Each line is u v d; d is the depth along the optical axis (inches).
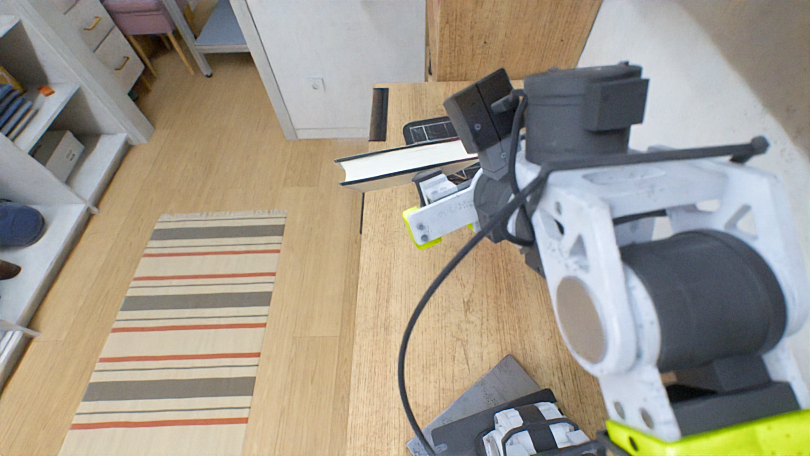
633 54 26.52
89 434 52.01
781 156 16.01
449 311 23.54
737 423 5.17
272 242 68.92
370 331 22.93
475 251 25.91
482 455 17.24
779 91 16.04
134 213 73.54
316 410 53.33
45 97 67.99
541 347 22.19
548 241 6.77
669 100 22.90
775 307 5.17
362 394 20.95
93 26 74.31
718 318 5.16
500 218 6.59
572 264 6.04
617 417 6.23
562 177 7.01
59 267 66.88
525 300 23.85
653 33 24.29
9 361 56.98
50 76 69.32
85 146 79.38
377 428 20.00
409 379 21.34
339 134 83.41
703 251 5.61
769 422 5.08
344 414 52.98
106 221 72.59
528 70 35.80
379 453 19.36
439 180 12.14
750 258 5.39
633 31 26.46
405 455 19.29
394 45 65.80
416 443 19.11
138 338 59.42
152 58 103.23
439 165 13.89
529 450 13.16
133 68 86.68
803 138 15.09
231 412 53.21
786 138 15.78
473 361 21.83
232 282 64.56
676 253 5.63
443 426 19.20
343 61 68.30
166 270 66.11
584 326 5.88
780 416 5.18
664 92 23.34
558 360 21.76
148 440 51.46
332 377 55.78
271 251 67.86
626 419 5.97
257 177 78.15
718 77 19.21
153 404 53.99
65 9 69.87
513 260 25.47
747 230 17.72
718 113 19.26
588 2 30.55
